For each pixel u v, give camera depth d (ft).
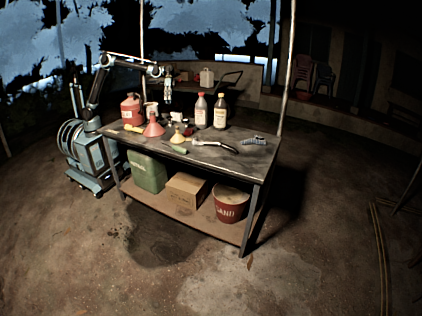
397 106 11.675
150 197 4.906
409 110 11.477
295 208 5.379
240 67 13.004
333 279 3.266
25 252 3.035
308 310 2.740
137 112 4.025
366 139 10.562
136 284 3.253
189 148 3.329
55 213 4.543
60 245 3.642
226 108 3.793
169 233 4.551
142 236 4.389
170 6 39.514
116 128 4.129
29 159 7.168
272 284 3.388
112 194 5.628
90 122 4.536
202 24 35.932
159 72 4.195
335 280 3.231
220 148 3.358
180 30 35.460
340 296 2.848
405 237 3.742
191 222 4.263
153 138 3.654
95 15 38.226
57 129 10.763
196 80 10.109
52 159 7.229
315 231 4.579
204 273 3.653
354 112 10.741
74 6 30.883
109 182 5.602
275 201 5.658
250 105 14.136
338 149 8.903
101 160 5.092
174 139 3.475
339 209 5.235
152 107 4.455
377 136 10.356
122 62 3.949
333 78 13.651
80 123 5.038
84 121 4.523
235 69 13.251
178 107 12.453
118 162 5.862
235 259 3.978
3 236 3.085
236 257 4.025
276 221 4.966
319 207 5.372
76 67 4.780
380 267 3.159
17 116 10.382
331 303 2.759
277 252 4.105
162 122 4.417
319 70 15.105
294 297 3.058
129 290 3.100
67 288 2.713
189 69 14.874
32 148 8.231
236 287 3.370
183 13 34.233
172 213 4.472
